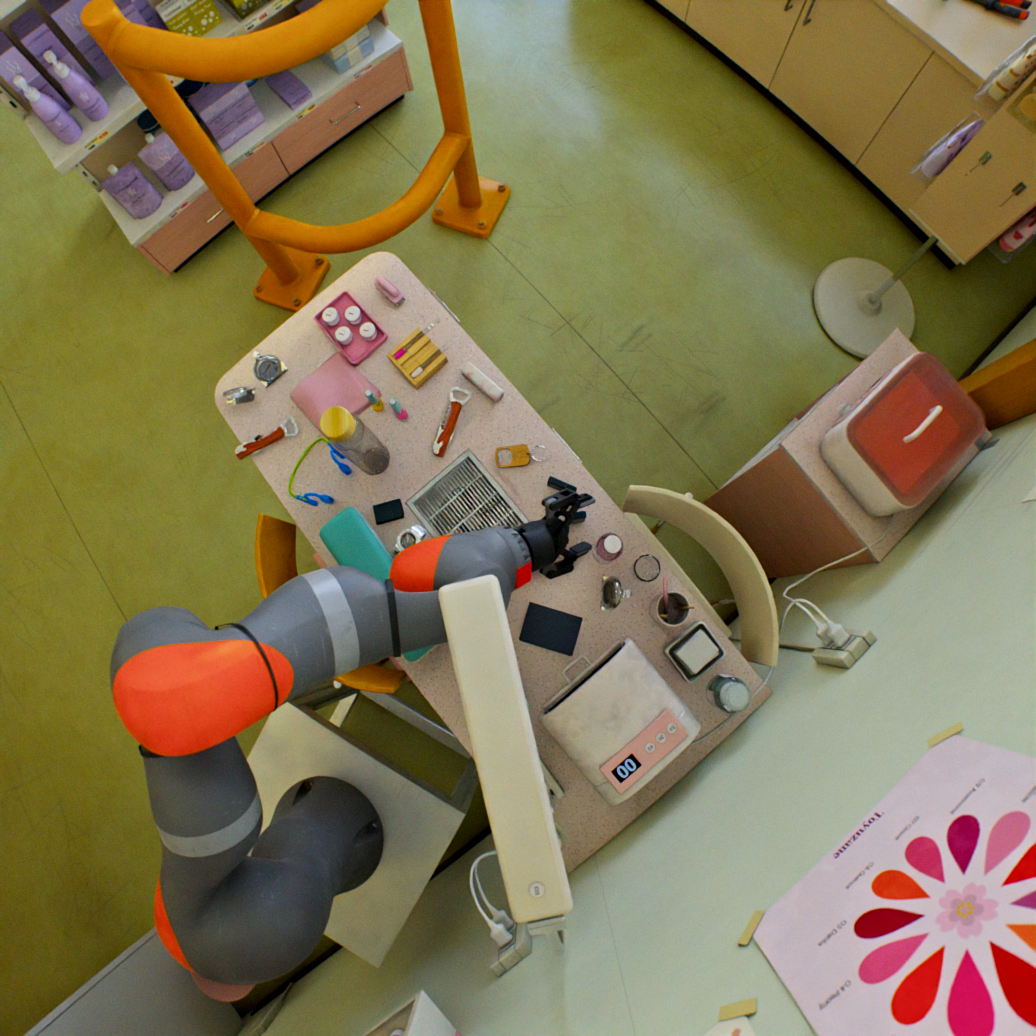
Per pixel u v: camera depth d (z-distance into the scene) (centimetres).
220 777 65.9
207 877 65.8
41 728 183.2
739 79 211.3
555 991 69.3
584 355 194.4
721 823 78.3
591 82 213.9
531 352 195.5
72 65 143.8
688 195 202.9
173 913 67.9
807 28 171.2
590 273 199.3
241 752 71.7
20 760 181.7
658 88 212.0
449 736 163.5
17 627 189.8
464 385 116.6
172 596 188.5
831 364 189.6
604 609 108.1
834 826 58.8
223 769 66.7
